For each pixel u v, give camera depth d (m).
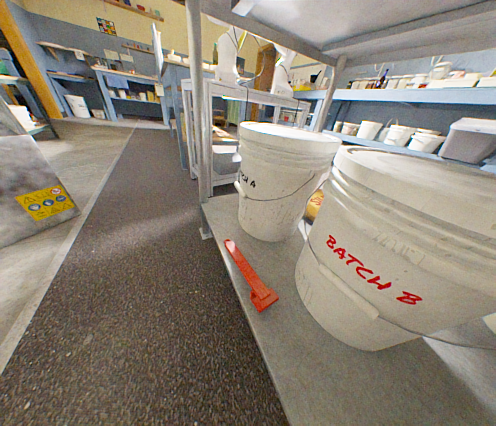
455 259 0.156
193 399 0.368
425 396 0.273
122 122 3.209
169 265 0.649
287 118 3.144
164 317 0.496
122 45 3.003
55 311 0.474
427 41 0.459
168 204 1.009
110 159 1.509
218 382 0.395
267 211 0.465
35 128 1.555
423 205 0.151
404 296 0.202
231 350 0.449
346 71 2.416
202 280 0.613
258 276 0.389
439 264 0.158
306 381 0.270
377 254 0.206
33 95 1.614
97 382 0.371
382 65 2.013
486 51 1.393
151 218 0.877
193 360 0.422
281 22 0.473
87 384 0.367
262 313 0.351
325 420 0.238
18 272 0.553
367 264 0.221
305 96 2.494
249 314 0.346
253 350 0.455
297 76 3.216
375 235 0.194
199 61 0.429
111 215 0.857
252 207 0.488
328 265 0.286
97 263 0.617
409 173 0.202
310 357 0.297
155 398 0.362
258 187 0.435
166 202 1.025
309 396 0.256
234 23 0.467
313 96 2.368
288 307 0.369
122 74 2.845
